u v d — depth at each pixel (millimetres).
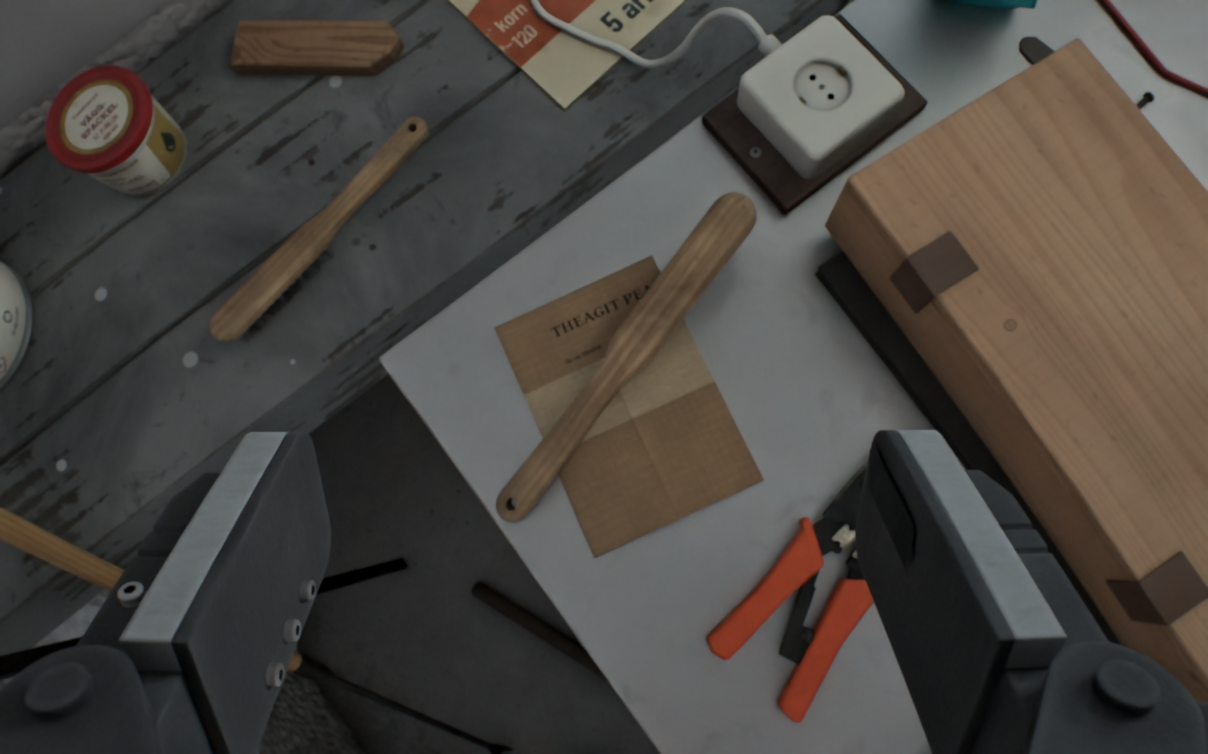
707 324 584
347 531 1488
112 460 750
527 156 775
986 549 84
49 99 800
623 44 785
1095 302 472
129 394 762
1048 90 501
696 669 538
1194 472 448
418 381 594
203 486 100
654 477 561
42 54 753
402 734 1408
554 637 1389
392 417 1524
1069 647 71
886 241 502
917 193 495
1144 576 440
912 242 489
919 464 97
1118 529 446
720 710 531
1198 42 595
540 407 578
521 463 575
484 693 1411
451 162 781
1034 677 75
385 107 799
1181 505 445
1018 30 609
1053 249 481
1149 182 484
